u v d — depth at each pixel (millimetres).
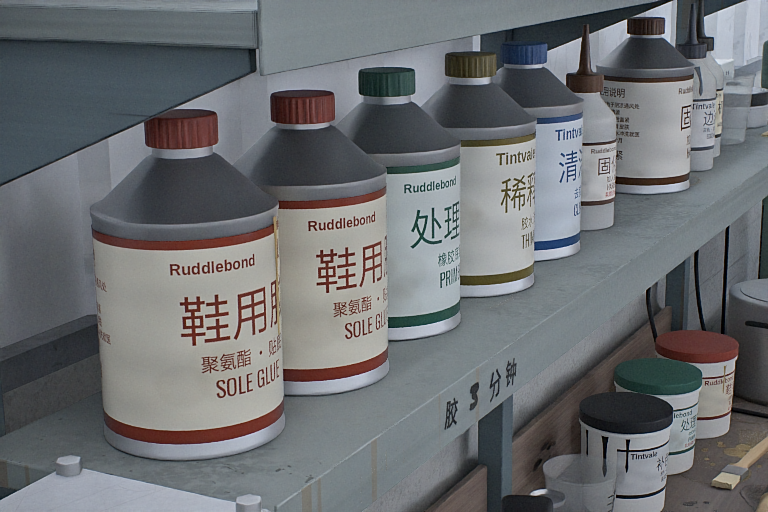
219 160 758
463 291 1070
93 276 951
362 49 702
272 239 760
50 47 697
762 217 2207
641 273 1180
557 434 1709
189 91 662
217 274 732
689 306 2338
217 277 732
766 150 1726
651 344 2041
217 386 746
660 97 1435
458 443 1516
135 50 672
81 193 937
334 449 767
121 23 654
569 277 1128
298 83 1174
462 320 1010
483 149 1042
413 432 804
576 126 1175
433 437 830
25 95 712
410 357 926
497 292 1072
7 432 872
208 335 737
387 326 889
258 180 830
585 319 1060
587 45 1277
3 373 861
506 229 1064
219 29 628
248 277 744
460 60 1059
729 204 1436
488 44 1402
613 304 1119
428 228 950
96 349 940
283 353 847
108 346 757
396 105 957
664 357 1849
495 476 1511
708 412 1839
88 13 662
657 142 1446
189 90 662
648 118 1440
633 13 1336
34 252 903
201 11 631
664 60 1438
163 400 744
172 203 729
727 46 2455
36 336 908
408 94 959
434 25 773
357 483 747
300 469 739
